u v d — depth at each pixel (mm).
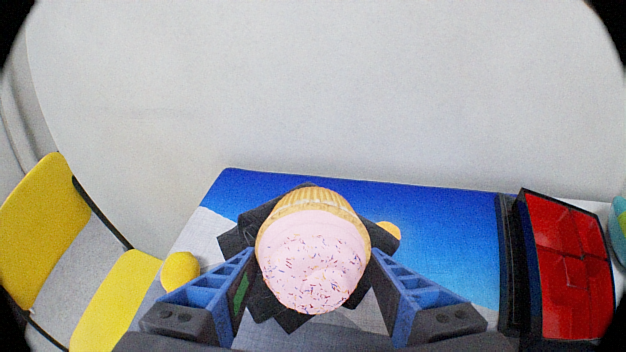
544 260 243
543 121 335
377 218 401
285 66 385
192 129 499
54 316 728
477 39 291
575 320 165
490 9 254
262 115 452
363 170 492
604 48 178
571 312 183
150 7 329
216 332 68
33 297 308
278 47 365
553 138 347
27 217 322
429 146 430
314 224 112
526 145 376
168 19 345
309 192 138
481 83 333
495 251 327
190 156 551
